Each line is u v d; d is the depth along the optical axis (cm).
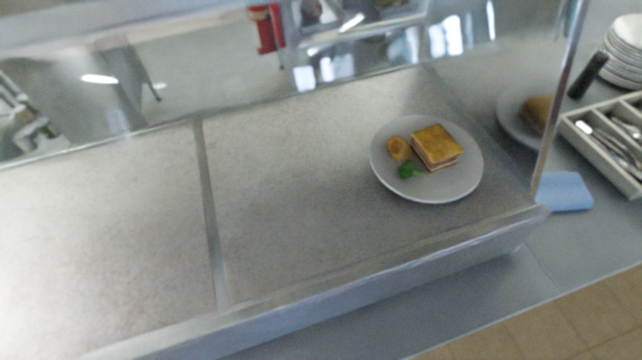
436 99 90.3
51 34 34.5
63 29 34.5
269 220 70.1
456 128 80.3
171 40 317.4
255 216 70.7
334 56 251.2
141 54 305.4
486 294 78.1
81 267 65.3
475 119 82.5
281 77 276.4
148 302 60.7
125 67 214.8
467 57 78.7
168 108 259.1
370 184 74.5
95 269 64.9
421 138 73.8
